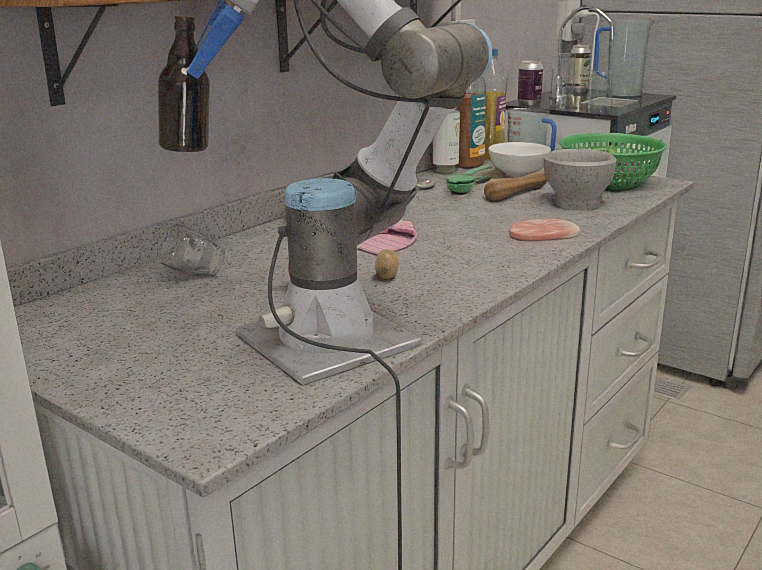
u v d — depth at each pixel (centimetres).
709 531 193.2
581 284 154.5
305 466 97.0
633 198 173.7
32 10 115.7
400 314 116.4
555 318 148.2
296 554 99.3
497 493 144.9
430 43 87.1
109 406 92.6
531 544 164.3
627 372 187.5
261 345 104.6
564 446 166.9
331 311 101.3
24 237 122.5
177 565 90.3
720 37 225.5
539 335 144.1
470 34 96.3
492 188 170.7
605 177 162.2
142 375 99.8
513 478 148.5
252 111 154.2
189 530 85.6
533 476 156.2
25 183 120.7
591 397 171.2
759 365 274.2
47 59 118.6
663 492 208.3
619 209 165.8
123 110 131.6
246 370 100.6
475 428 131.6
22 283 121.7
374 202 105.6
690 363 261.1
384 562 117.8
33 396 97.1
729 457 222.6
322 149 172.5
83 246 129.8
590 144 193.9
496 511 146.3
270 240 150.3
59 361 103.9
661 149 175.3
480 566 145.3
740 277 242.5
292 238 100.3
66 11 119.9
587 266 153.5
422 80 88.4
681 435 233.8
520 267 134.1
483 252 141.6
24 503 87.0
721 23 224.2
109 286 129.2
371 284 127.9
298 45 153.4
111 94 129.1
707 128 235.4
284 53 156.7
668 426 238.6
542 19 237.4
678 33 232.4
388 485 113.3
